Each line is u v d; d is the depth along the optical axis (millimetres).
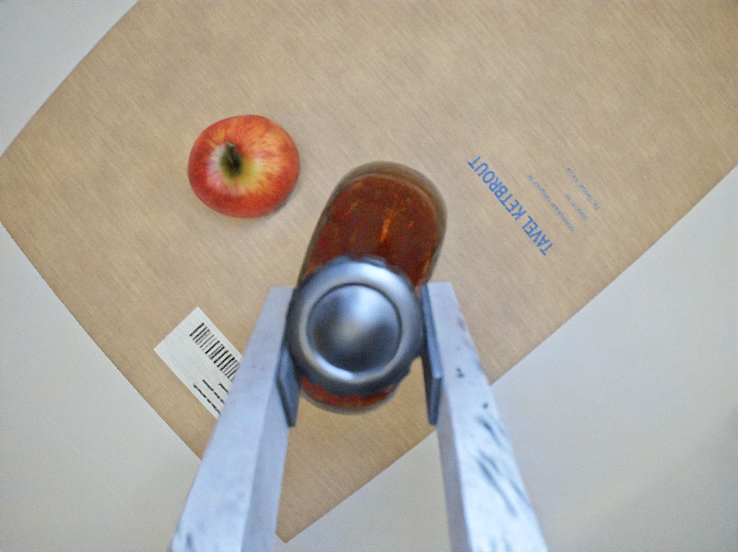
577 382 318
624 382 317
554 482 327
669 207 297
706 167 292
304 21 289
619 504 329
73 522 346
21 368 330
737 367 313
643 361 314
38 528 349
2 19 297
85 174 306
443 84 292
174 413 325
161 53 294
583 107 291
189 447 328
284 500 331
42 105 300
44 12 296
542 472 327
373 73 292
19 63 301
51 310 323
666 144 292
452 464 83
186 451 333
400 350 96
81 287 316
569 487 328
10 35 298
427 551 337
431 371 98
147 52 294
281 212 305
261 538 78
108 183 306
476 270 306
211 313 315
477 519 68
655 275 307
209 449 79
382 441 323
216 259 310
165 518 341
